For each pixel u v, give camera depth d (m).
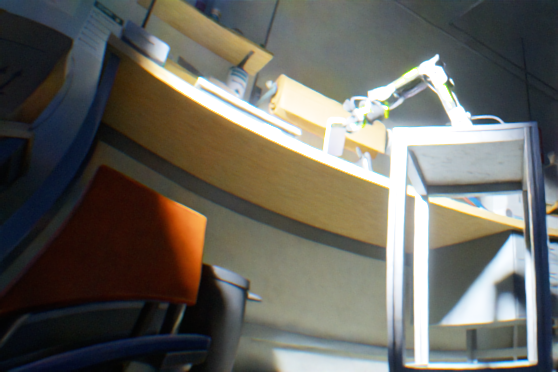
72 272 0.861
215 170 1.694
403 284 1.098
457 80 3.707
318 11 3.011
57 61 1.088
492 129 1.397
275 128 1.527
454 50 3.876
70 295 0.847
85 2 1.698
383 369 1.834
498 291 1.915
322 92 2.712
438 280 2.198
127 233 0.968
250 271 1.732
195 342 0.840
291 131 1.560
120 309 1.233
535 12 5.307
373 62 3.151
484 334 2.458
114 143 1.500
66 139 1.378
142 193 1.070
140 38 1.333
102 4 1.785
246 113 1.468
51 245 0.860
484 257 2.096
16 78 0.998
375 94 1.938
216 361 1.113
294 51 2.707
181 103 1.304
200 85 1.374
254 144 1.469
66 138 1.379
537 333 0.946
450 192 1.684
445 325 2.033
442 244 2.295
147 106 1.346
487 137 1.380
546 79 4.737
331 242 2.145
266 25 2.640
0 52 1.002
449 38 3.908
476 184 1.703
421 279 1.450
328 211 1.935
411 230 2.100
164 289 0.965
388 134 2.565
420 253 1.523
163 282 0.972
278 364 1.506
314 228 2.124
